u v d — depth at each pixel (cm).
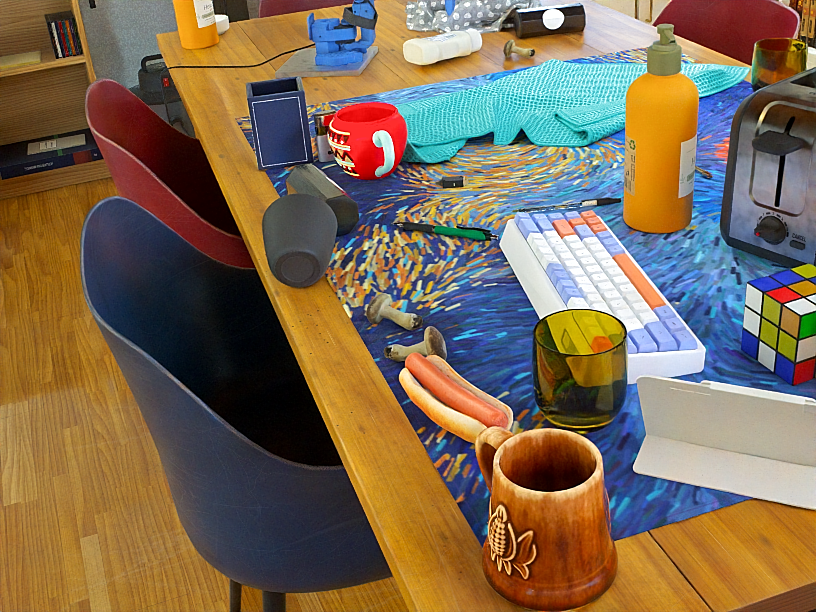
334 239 114.4
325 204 114.4
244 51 205.9
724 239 111.3
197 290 145.8
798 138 98.8
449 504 79.0
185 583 181.4
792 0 399.8
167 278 141.6
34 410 234.9
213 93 181.5
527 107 158.8
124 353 102.0
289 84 147.3
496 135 146.0
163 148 196.6
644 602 68.5
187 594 179.0
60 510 202.2
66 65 364.0
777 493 76.4
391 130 134.5
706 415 77.5
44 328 269.5
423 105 164.5
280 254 109.0
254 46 208.8
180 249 143.0
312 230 110.3
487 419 82.4
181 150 199.2
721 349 94.9
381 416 90.1
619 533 74.4
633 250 114.2
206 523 114.5
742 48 204.2
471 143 148.3
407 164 142.9
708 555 71.9
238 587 168.3
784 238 104.2
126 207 135.2
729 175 107.6
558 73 172.7
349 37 187.5
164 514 198.7
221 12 338.5
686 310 101.7
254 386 152.4
